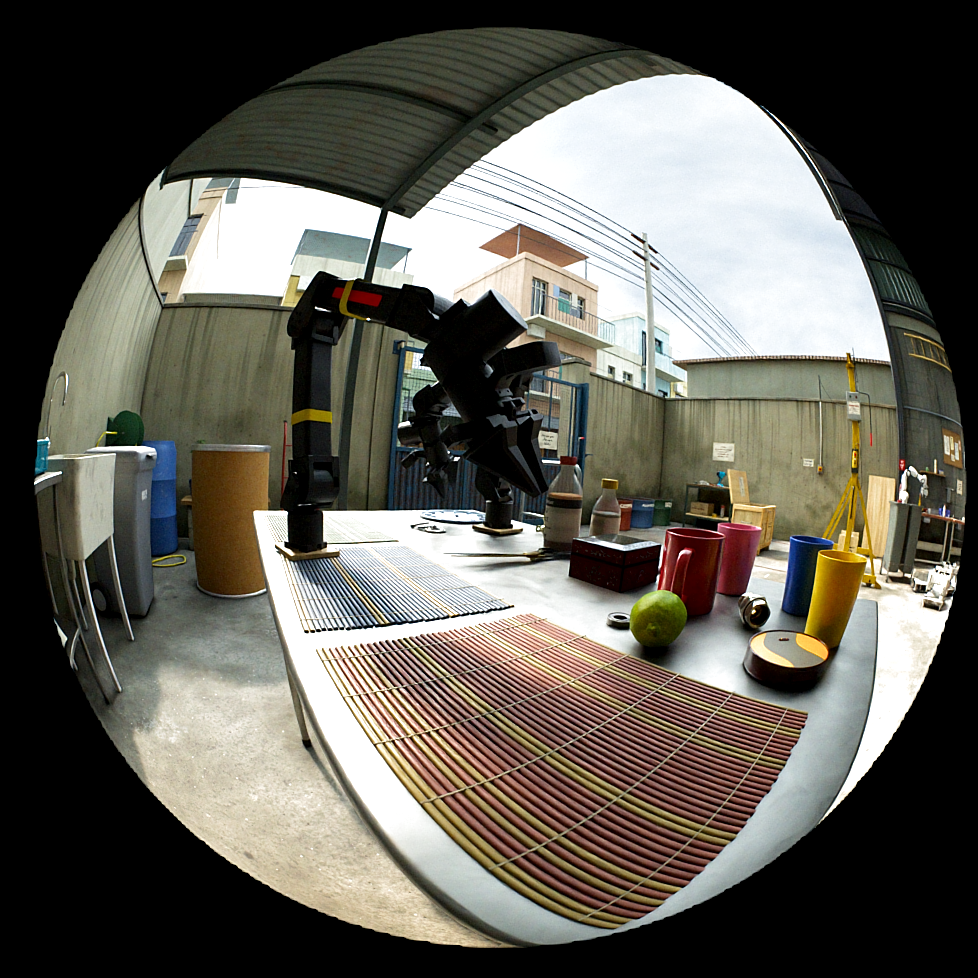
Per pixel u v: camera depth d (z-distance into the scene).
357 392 3.918
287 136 1.003
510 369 0.383
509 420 0.422
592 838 0.118
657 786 0.153
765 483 5.572
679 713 0.227
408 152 1.335
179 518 2.875
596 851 0.108
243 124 0.671
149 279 1.674
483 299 0.391
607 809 0.141
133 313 1.597
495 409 0.400
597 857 0.103
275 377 3.374
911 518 2.186
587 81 0.711
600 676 0.294
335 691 0.240
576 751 0.195
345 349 3.773
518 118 1.049
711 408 6.411
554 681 0.285
